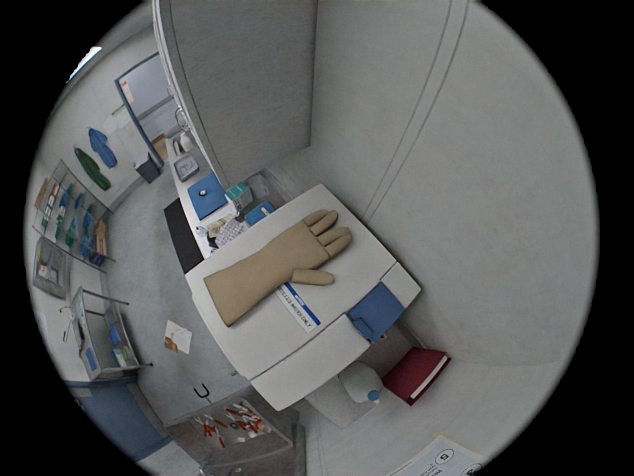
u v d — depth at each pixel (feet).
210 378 4.308
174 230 6.523
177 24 0.249
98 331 2.945
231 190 3.286
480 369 1.130
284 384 1.139
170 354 4.434
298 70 1.051
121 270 5.514
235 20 0.443
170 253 6.121
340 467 0.924
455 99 0.542
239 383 4.374
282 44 0.775
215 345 4.876
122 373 2.852
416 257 1.575
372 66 0.768
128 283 5.325
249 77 0.894
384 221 1.706
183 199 3.682
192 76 0.633
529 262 0.529
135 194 7.413
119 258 5.745
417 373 1.789
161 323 4.899
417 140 0.923
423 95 0.679
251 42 0.654
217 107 0.942
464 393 1.022
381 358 2.503
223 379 4.366
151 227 6.565
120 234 6.291
